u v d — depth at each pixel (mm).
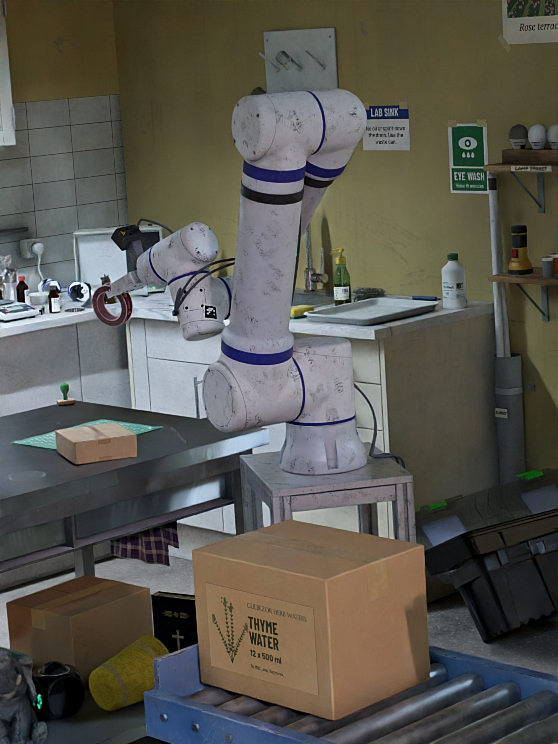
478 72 5992
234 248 6920
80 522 4301
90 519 4322
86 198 7155
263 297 4017
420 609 3002
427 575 5948
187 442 4501
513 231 5800
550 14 5759
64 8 7007
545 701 2931
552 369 5983
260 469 4294
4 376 6253
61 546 4305
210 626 3046
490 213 5956
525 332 6034
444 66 6085
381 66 6273
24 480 4210
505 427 6032
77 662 4662
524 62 5859
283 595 2911
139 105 7157
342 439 4223
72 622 4640
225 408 4111
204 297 4294
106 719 4485
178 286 4304
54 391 6408
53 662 4522
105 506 4350
